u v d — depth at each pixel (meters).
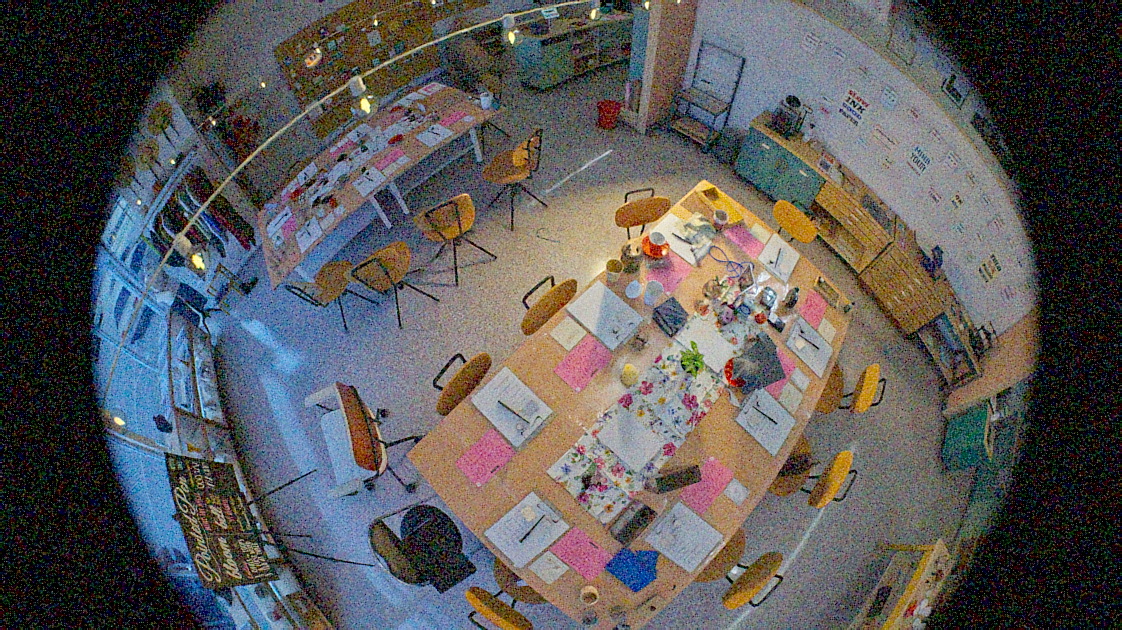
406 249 2.215
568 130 3.470
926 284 1.742
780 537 1.748
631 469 1.378
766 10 1.647
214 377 2.182
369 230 2.973
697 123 3.399
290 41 2.021
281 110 2.783
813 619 1.321
